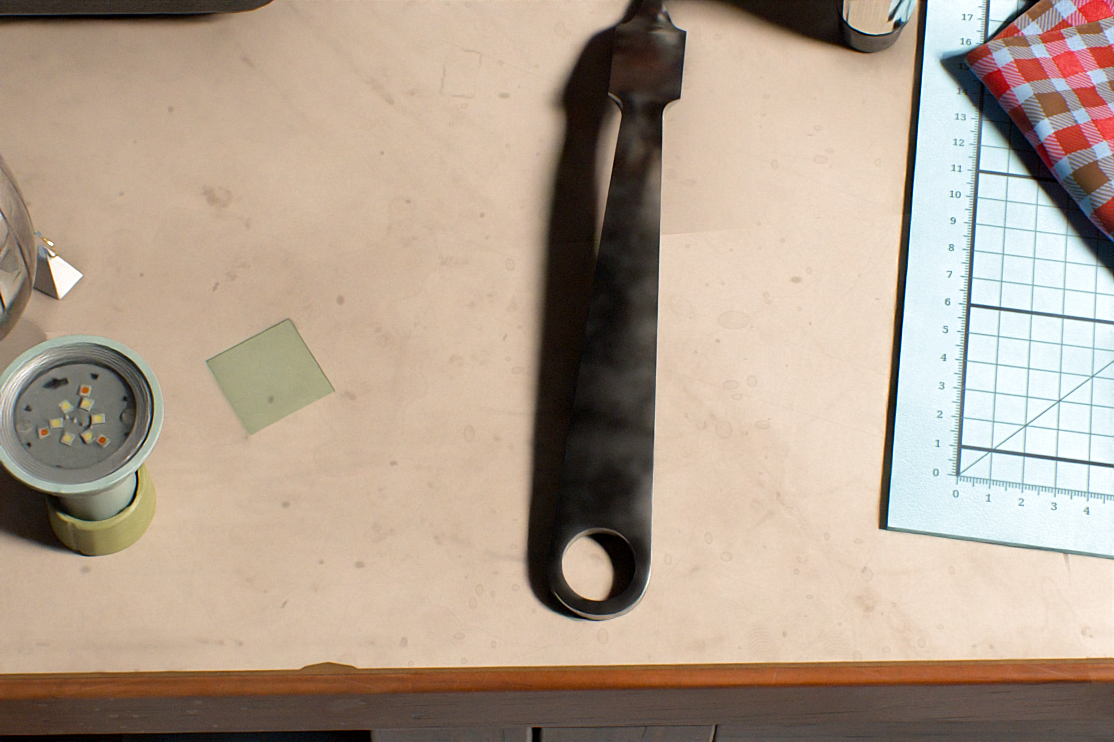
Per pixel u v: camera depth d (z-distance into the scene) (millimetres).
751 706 794
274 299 837
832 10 893
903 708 799
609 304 820
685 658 782
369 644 783
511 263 845
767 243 850
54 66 878
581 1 893
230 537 798
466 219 852
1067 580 796
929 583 795
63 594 789
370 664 780
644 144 842
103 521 781
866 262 847
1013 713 804
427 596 790
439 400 821
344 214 852
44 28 885
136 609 787
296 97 873
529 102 874
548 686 779
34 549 795
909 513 803
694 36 887
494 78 878
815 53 885
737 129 870
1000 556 800
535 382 825
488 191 857
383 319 835
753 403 823
